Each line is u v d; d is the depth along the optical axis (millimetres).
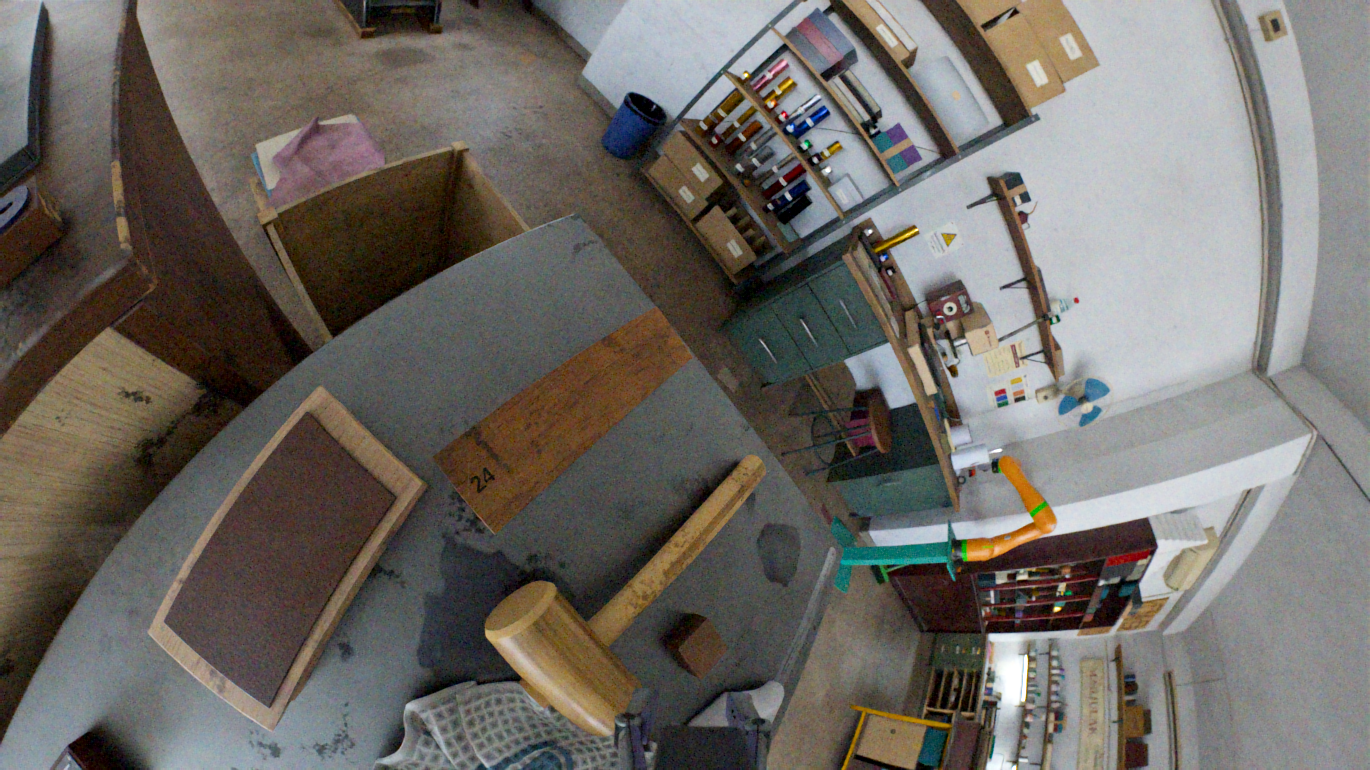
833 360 1580
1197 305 557
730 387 1771
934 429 1456
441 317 201
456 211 678
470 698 130
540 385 226
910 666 2660
